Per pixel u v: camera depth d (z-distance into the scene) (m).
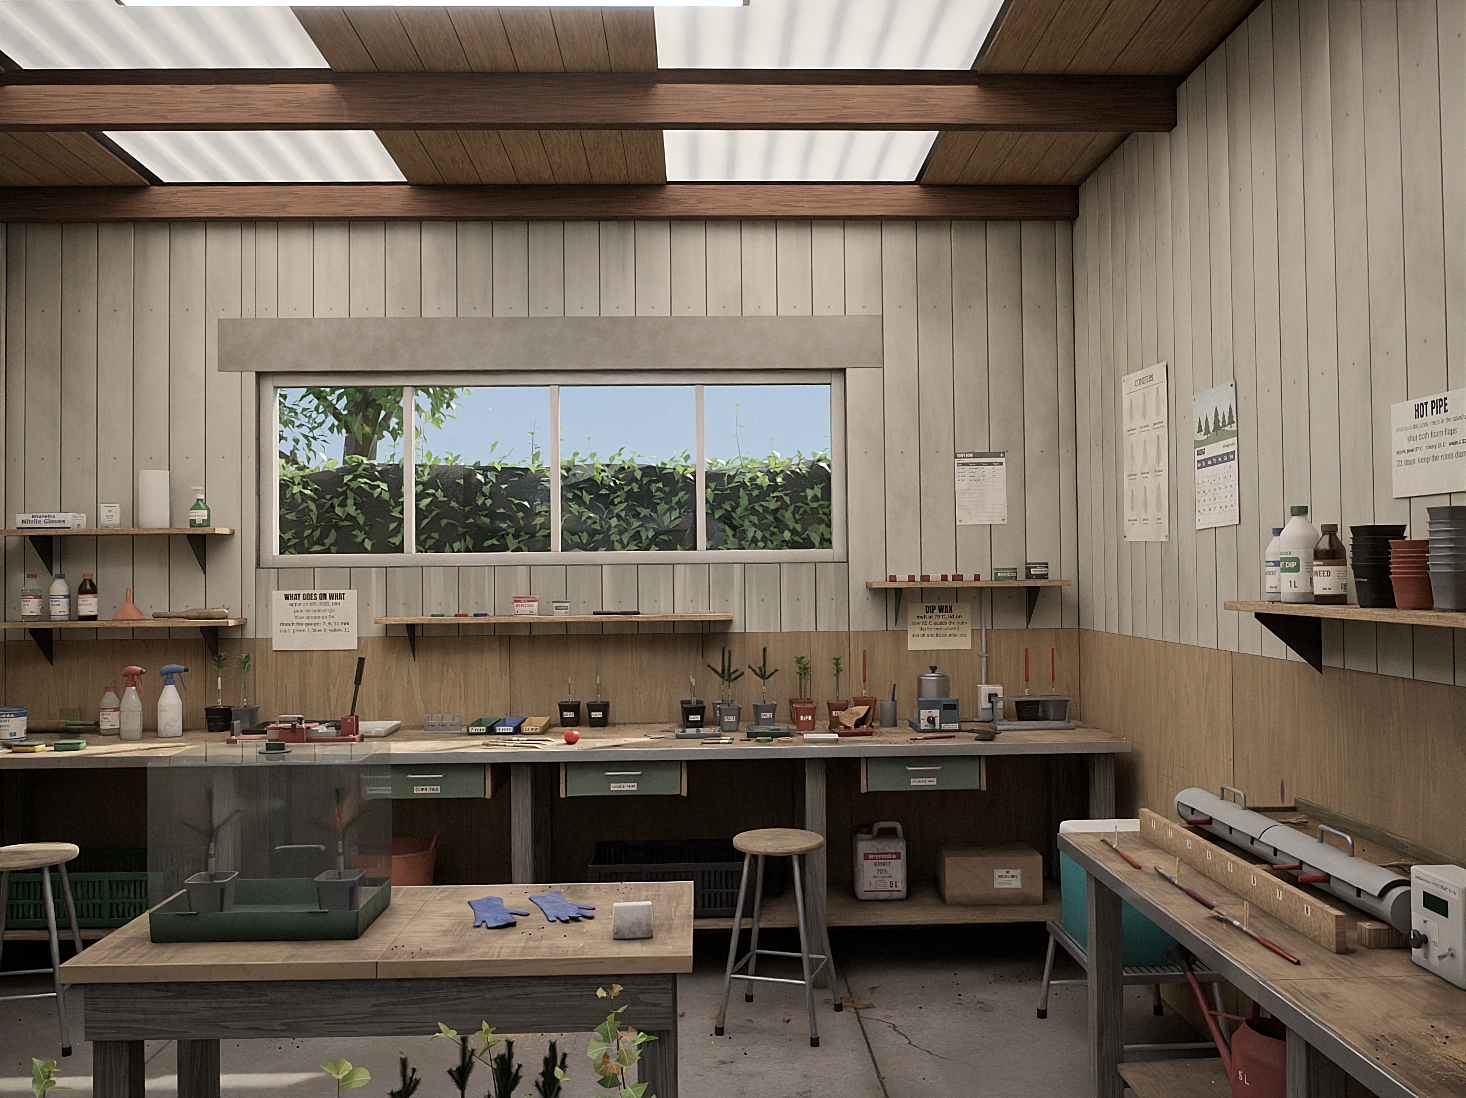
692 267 4.980
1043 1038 3.787
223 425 4.901
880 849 4.587
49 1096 3.418
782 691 4.956
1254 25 3.367
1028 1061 3.612
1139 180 4.265
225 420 4.901
